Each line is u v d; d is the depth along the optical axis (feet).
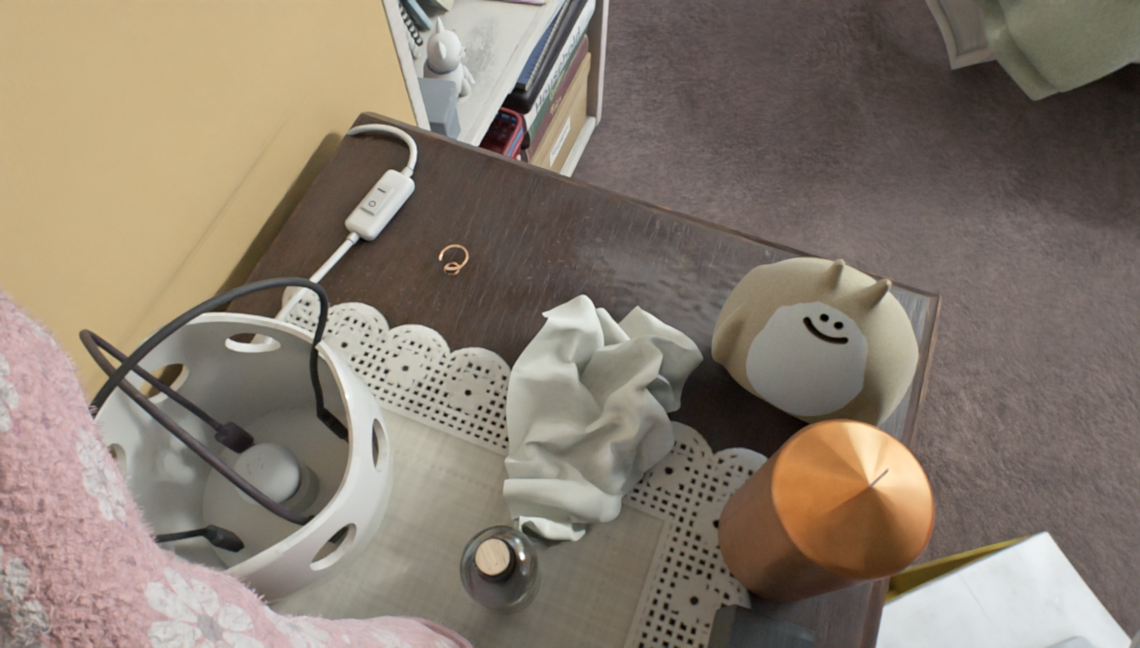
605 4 4.212
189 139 1.488
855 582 1.032
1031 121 5.142
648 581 1.397
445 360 1.601
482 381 1.579
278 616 0.705
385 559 1.416
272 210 1.841
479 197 1.800
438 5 3.251
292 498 1.359
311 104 1.845
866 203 4.840
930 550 3.860
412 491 1.474
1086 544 3.877
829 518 1.005
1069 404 4.217
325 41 1.812
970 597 2.322
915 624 2.287
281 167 1.816
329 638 0.755
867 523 0.993
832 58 5.414
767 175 4.945
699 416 1.547
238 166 1.661
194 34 1.407
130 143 1.351
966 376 4.295
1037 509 3.954
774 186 4.904
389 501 1.367
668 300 1.671
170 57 1.371
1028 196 4.860
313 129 1.890
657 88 5.293
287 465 1.275
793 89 5.282
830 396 1.285
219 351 1.293
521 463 1.395
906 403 1.560
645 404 1.351
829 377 1.252
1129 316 4.466
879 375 1.234
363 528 1.195
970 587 2.335
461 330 1.638
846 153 5.024
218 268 1.717
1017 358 4.345
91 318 1.405
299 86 1.774
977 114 5.173
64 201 1.261
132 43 1.283
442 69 2.888
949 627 2.284
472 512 1.455
